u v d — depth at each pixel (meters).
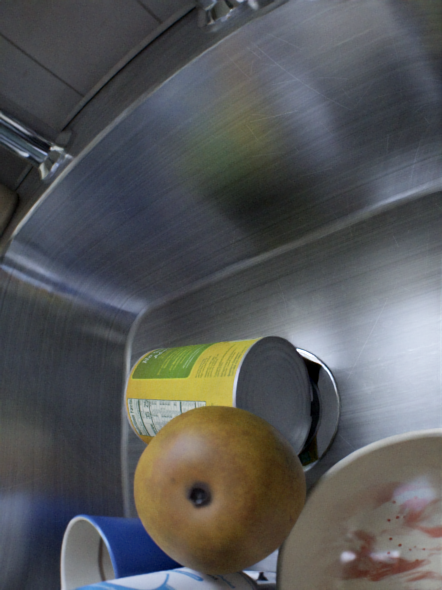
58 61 0.234
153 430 0.229
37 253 0.292
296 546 0.167
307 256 0.300
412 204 0.267
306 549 0.171
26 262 0.290
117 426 0.341
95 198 0.251
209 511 0.120
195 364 0.220
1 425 0.240
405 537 0.186
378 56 0.179
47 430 0.276
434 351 0.225
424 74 0.186
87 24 0.214
